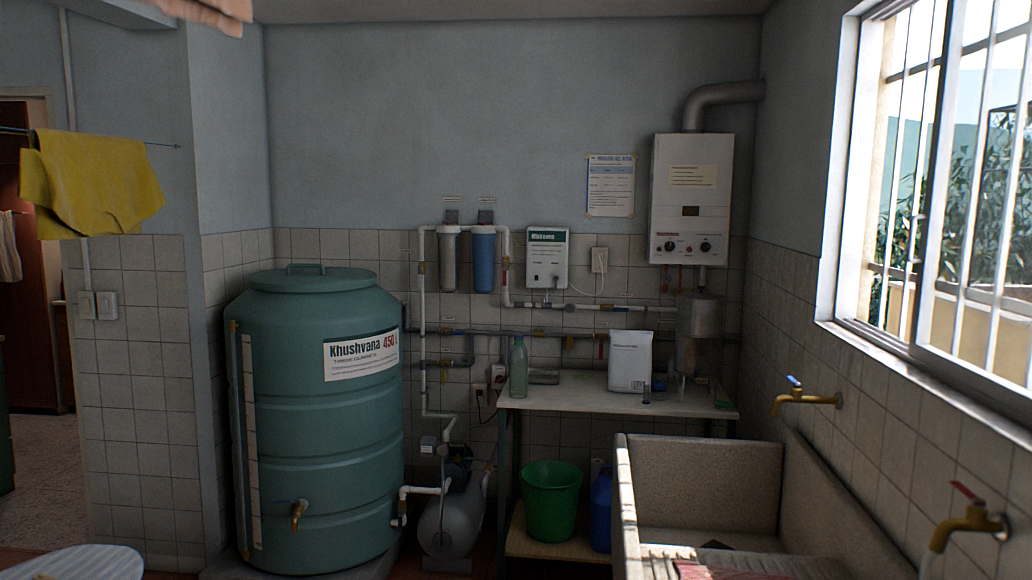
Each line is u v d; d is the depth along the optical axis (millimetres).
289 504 2572
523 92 2942
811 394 2006
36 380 4771
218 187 2724
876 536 1458
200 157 2593
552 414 3160
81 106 2582
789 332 2248
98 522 2874
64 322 4709
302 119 3086
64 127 2605
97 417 2791
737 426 2987
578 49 2884
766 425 2502
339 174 3106
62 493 3589
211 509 2798
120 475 2823
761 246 2658
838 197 1932
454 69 2963
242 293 2720
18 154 4505
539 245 2935
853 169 1904
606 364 3088
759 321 2653
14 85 2603
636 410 2539
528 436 3193
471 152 3013
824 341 1909
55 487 3660
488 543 3131
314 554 2613
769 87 2624
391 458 2790
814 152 2059
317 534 2603
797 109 2248
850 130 1899
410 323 3176
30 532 3182
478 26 2921
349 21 2953
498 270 3081
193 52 2528
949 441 1233
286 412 2511
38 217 1948
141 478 2812
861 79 1863
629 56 2862
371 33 2984
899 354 1557
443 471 2799
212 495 2787
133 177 2288
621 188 2951
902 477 1412
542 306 3028
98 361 2748
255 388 2525
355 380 2579
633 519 1622
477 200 3045
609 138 2927
